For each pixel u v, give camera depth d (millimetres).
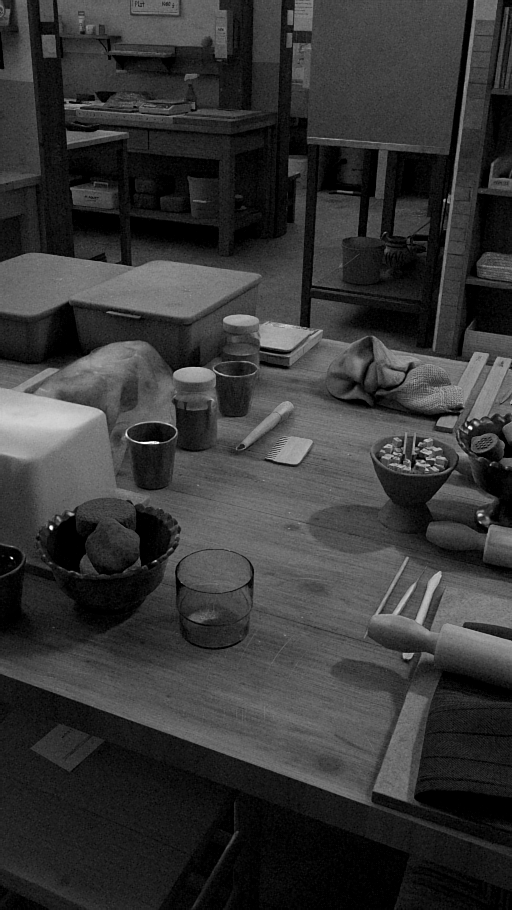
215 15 5364
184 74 5903
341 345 1832
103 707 858
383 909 1504
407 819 747
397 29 3591
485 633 941
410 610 1012
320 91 3818
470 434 1174
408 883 1063
